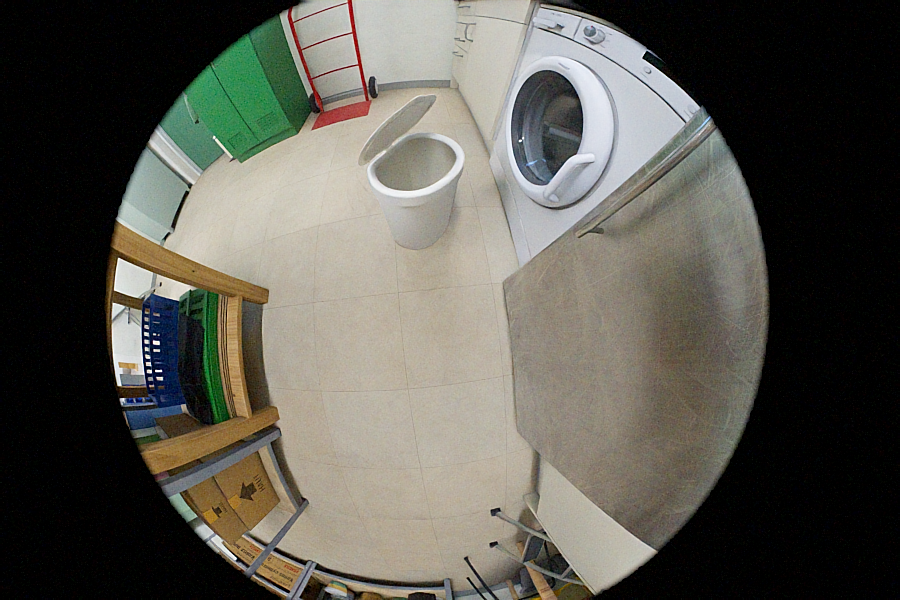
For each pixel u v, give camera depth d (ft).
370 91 2.626
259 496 1.044
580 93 0.526
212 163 2.748
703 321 0.243
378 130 0.891
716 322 0.180
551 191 1.089
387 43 1.625
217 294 1.502
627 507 0.302
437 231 2.149
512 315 2.031
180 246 2.246
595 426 0.794
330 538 1.549
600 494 0.548
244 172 2.594
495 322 2.295
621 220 0.599
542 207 1.625
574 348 1.066
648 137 0.357
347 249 2.358
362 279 2.307
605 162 0.731
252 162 2.644
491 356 2.232
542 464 1.919
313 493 1.770
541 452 1.365
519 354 1.914
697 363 0.253
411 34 1.446
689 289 0.308
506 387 2.182
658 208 0.381
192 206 2.454
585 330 0.961
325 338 2.179
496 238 2.462
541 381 1.480
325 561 1.278
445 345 2.232
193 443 0.488
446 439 2.057
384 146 1.283
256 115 1.651
